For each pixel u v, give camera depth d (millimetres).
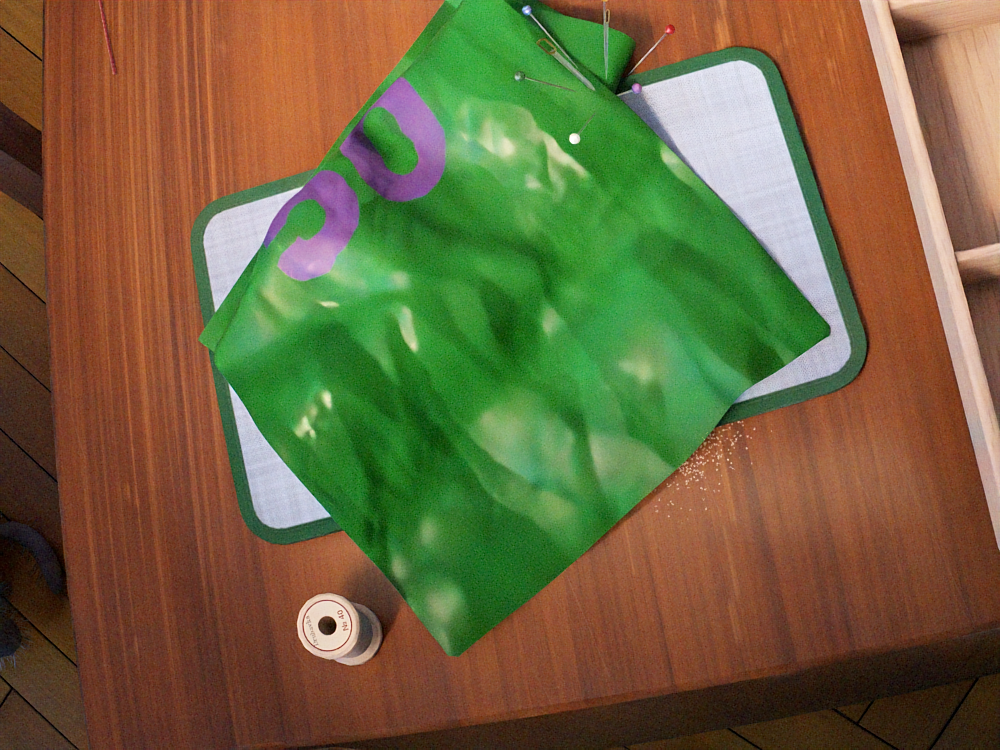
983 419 502
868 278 624
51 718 1261
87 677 570
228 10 674
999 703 1263
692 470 599
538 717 578
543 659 574
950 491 594
